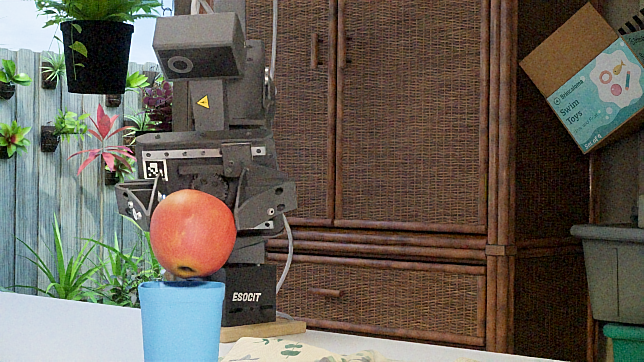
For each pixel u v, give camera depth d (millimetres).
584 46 2556
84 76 3797
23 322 1465
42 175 8631
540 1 2768
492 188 2659
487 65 2674
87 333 1370
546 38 2792
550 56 2605
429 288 2777
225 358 1024
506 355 1260
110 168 8604
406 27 2816
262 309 1383
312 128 2998
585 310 2959
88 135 8954
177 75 962
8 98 8369
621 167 3037
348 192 2924
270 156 949
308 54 3008
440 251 2747
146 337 874
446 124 2746
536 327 2772
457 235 2744
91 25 3770
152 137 960
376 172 2871
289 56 3048
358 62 2908
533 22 2737
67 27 3799
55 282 8332
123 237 9235
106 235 9103
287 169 3054
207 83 969
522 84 2704
